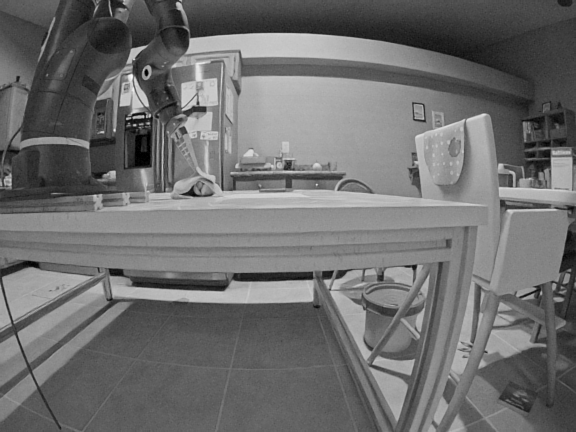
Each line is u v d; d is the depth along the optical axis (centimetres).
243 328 135.2
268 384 90.4
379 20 318.6
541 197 52.5
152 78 53.0
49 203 27.7
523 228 46.7
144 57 49.6
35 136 27.9
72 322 117.5
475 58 355.7
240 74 237.4
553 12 153.6
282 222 28.0
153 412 68.7
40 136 28.3
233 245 29.0
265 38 229.1
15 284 150.5
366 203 33.8
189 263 29.0
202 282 192.4
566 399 46.0
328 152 260.6
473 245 30.6
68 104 30.6
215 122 172.9
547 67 210.5
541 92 232.7
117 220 27.1
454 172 60.1
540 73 225.7
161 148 172.9
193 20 317.2
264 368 100.8
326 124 257.4
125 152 171.7
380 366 97.6
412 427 34.1
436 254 30.4
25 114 27.5
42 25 204.1
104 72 36.0
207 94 170.3
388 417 49.1
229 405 77.6
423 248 31.1
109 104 210.8
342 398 80.8
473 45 333.5
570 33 154.0
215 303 166.4
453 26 287.5
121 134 169.9
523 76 258.7
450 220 29.0
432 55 236.9
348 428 66.1
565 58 176.3
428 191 77.5
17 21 161.2
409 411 37.0
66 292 113.1
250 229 27.9
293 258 29.5
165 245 28.6
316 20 339.1
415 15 282.7
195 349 112.2
